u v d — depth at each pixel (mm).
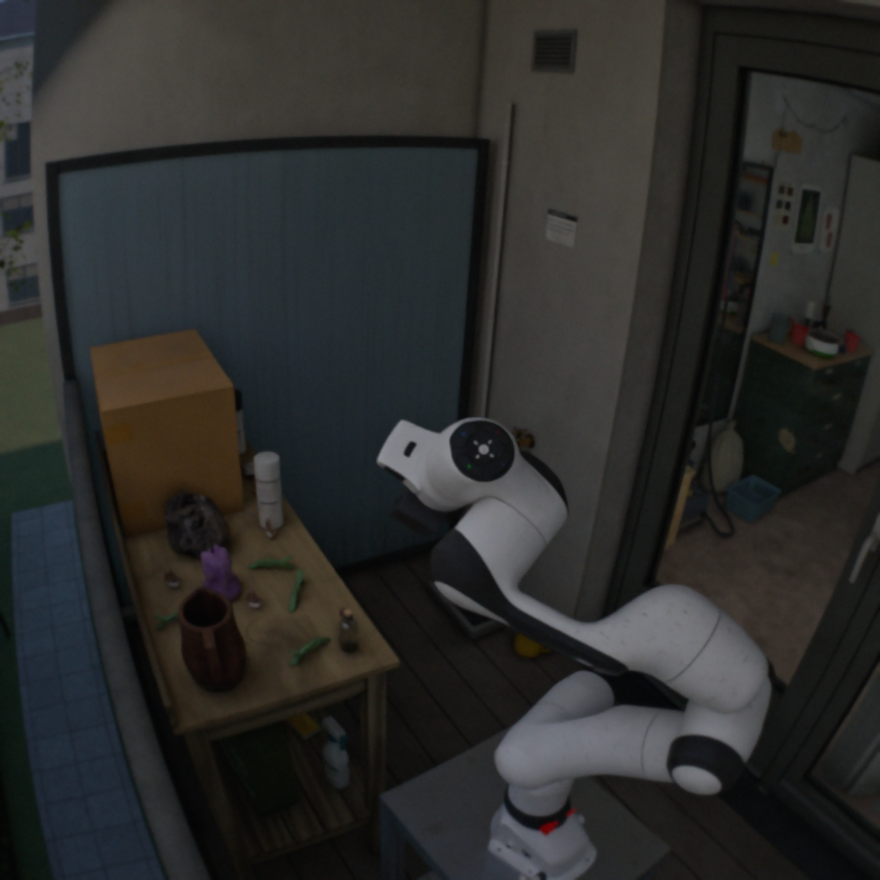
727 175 1766
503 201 2393
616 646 722
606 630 728
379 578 2935
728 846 1762
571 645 726
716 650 706
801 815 1824
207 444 1670
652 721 896
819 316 4014
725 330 3452
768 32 1481
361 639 1420
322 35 1997
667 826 1856
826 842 1716
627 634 723
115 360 1756
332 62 2062
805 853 1692
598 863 1120
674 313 2057
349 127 2206
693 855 1745
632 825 1201
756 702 765
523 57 2139
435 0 2127
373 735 1476
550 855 1074
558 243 2215
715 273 1908
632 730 902
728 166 1753
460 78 2326
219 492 1745
